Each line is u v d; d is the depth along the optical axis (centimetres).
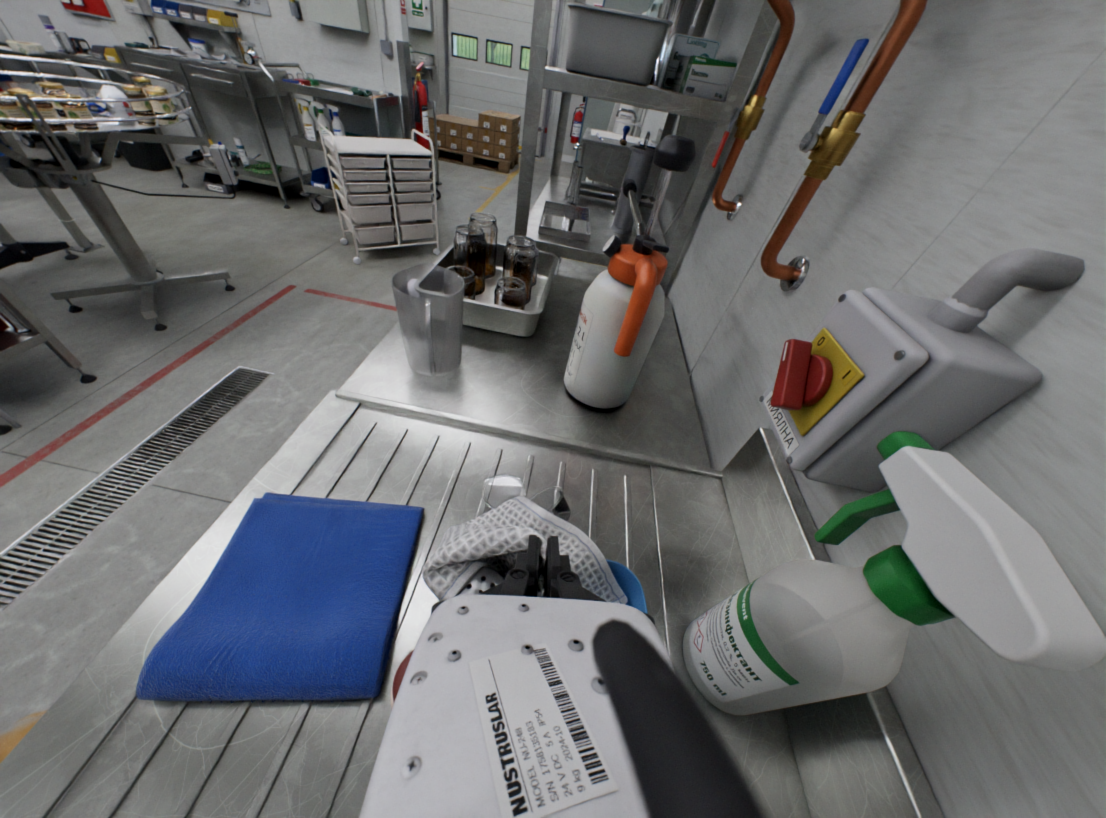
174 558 111.3
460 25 537.9
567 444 50.5
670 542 42.3
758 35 66.2
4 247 191.6
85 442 134.6
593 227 112.3
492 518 39.5
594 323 51.7
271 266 243.9
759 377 49.6
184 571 33.4
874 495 21.4
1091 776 16.6
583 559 34.7
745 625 26.1
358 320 213.4
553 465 48.5
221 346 181.5
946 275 27.7
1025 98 25.0
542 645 13.0
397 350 65.5
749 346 53.8
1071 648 13.6
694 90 76.4
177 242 249.6
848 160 41.1
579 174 114.0
